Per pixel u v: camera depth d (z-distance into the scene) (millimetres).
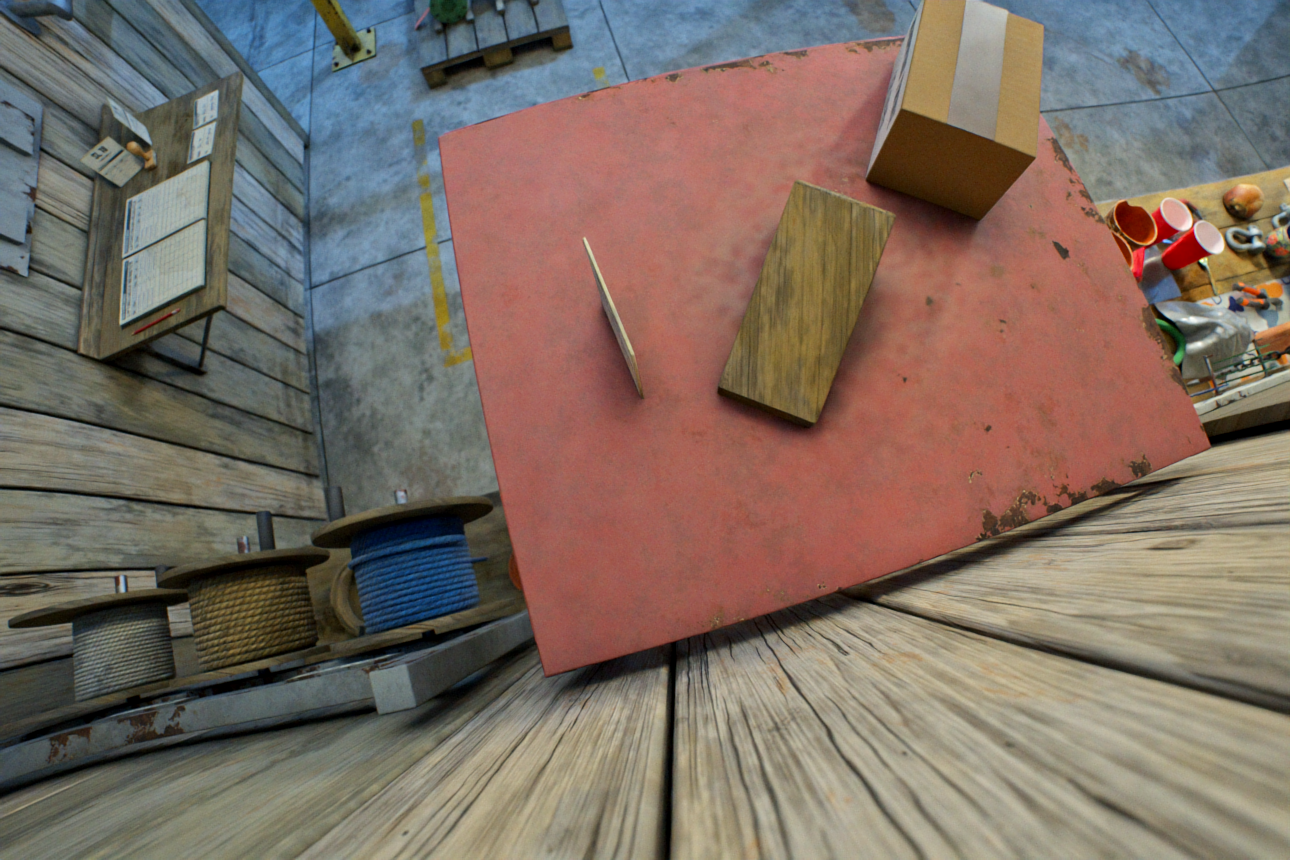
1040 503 427
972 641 255
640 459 440
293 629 754
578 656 407
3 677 719
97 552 921
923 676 233
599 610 415
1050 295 469
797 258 409
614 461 440
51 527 839
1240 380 1071
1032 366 454
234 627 686
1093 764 121
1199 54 2438
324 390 2039
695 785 193
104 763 518
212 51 1615
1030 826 108
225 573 705
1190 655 151
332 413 2017
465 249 485
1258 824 83
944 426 443
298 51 2494
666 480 436
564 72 2371
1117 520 394
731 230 485
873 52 536
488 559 1455
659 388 453
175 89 1404
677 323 465
